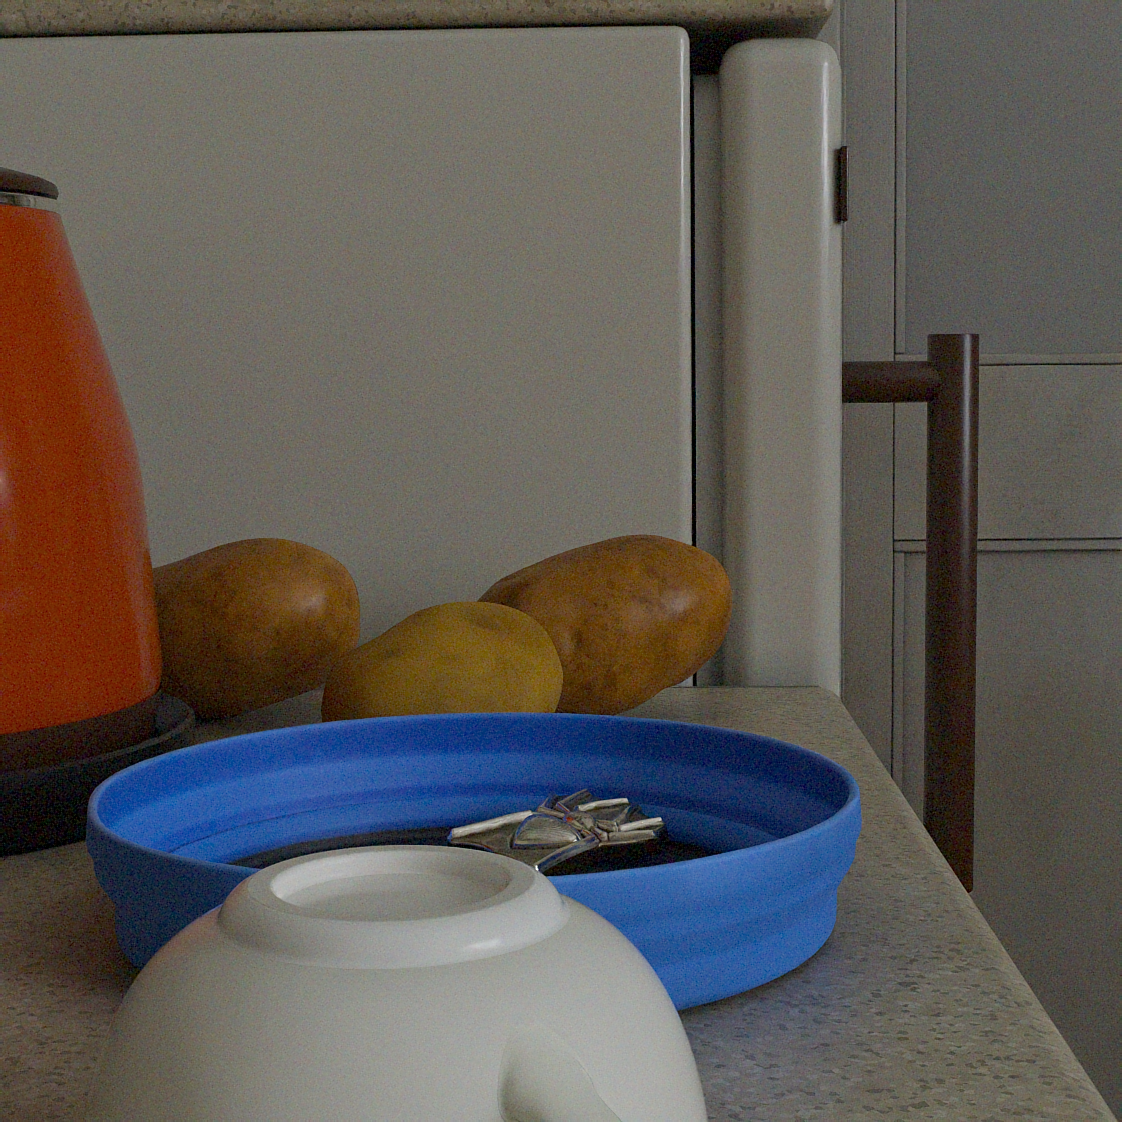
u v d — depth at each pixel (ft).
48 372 1.824
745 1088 1.172
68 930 1.513
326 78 2.573
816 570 2.624
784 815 1.637
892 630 6.360
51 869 1.696
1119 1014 6.495
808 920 1.388
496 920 0.888
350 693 1.926
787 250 2.579
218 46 2.572
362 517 2.631
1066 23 6.183
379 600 2.642
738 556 2.629
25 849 1.766
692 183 2.843
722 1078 1.189
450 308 2.599
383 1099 0.817
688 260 2.592
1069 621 6.365
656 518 2.620
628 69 2.561
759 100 2.560
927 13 6.192
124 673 1.882
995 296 6.277
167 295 2.608
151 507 2.638
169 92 2.580
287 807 1.733
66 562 1.811
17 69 2.583
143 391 2.622
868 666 6.359
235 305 2.607
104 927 1.520
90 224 2.601
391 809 1.761
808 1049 1.237
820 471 2.611
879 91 6.170
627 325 2.595
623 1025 0.882
